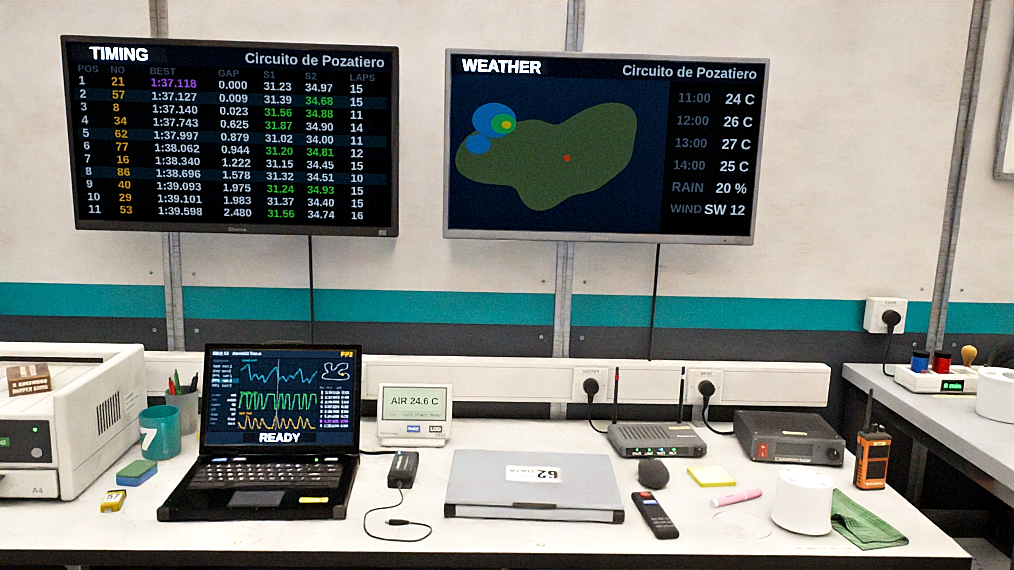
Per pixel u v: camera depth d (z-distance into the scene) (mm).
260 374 1605
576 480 1486
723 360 1900
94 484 1497
